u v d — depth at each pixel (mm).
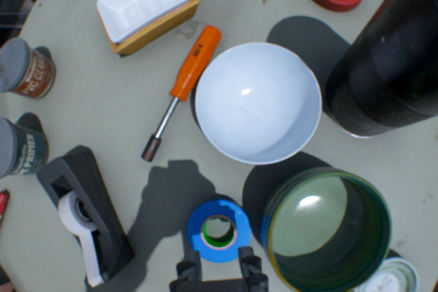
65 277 302
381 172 254
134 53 320
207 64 289
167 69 309
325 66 278
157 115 304
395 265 226
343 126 258
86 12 346
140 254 288
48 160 325
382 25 128
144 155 279
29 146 286
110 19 285
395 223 244
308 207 253
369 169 257
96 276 226
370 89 168
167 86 306
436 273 222
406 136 252
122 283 287
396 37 115
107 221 268
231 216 258
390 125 188
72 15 351
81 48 337
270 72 261
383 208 185
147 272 284
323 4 279
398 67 125
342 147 265
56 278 304
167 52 312
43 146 315
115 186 303
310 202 253
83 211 261
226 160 285
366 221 232
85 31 340
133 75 316
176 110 301
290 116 259
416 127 251
